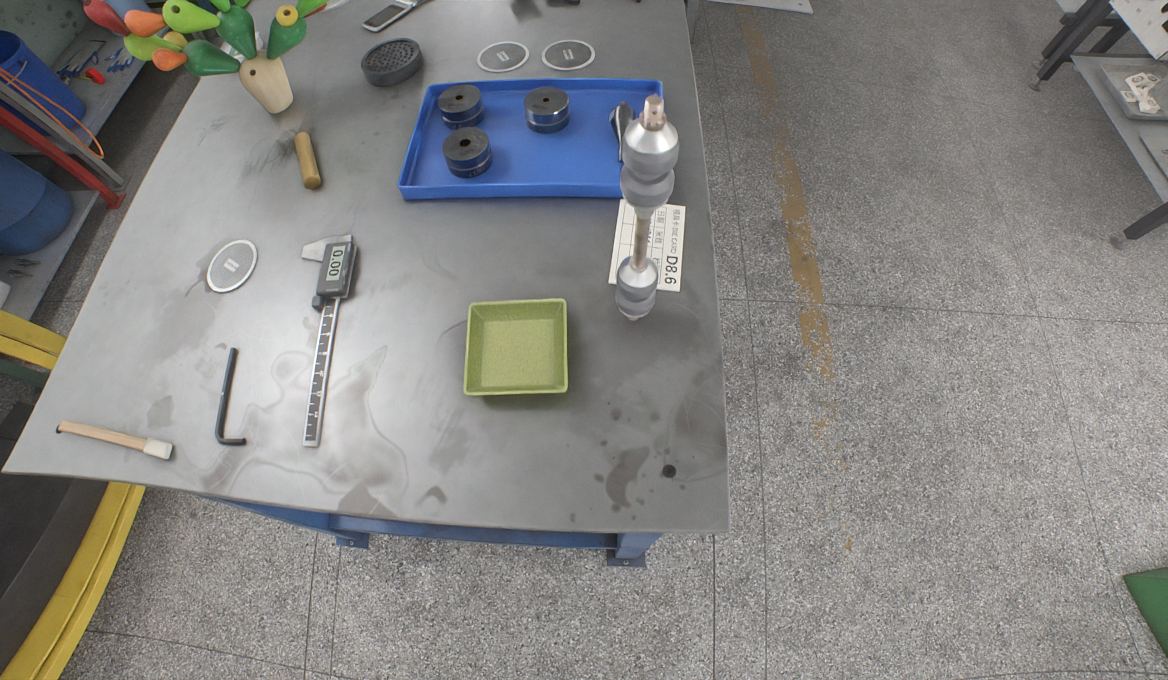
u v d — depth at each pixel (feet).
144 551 3.953
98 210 5.574
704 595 3.886
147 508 4.107
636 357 1.616
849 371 4.572
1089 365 4.550
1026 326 4.732
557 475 1.483
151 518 4.072
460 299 1.700
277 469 1.487
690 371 1.597
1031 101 6.142
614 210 1.827
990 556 3.881
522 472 1.487
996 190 5.443
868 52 6.393
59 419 1.548
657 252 1.749
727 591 3.893
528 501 1.456
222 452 1.506
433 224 1.818
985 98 6.118
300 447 1.515
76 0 6.117
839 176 5.446
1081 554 3.837
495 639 3.773
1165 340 4.653
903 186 5.414
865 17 6.762
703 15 6.619
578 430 1.532
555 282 1.719
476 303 1.617
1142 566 3.780
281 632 3.739
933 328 4.728
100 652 3.616
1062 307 4.820
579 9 2.322
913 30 6.690
